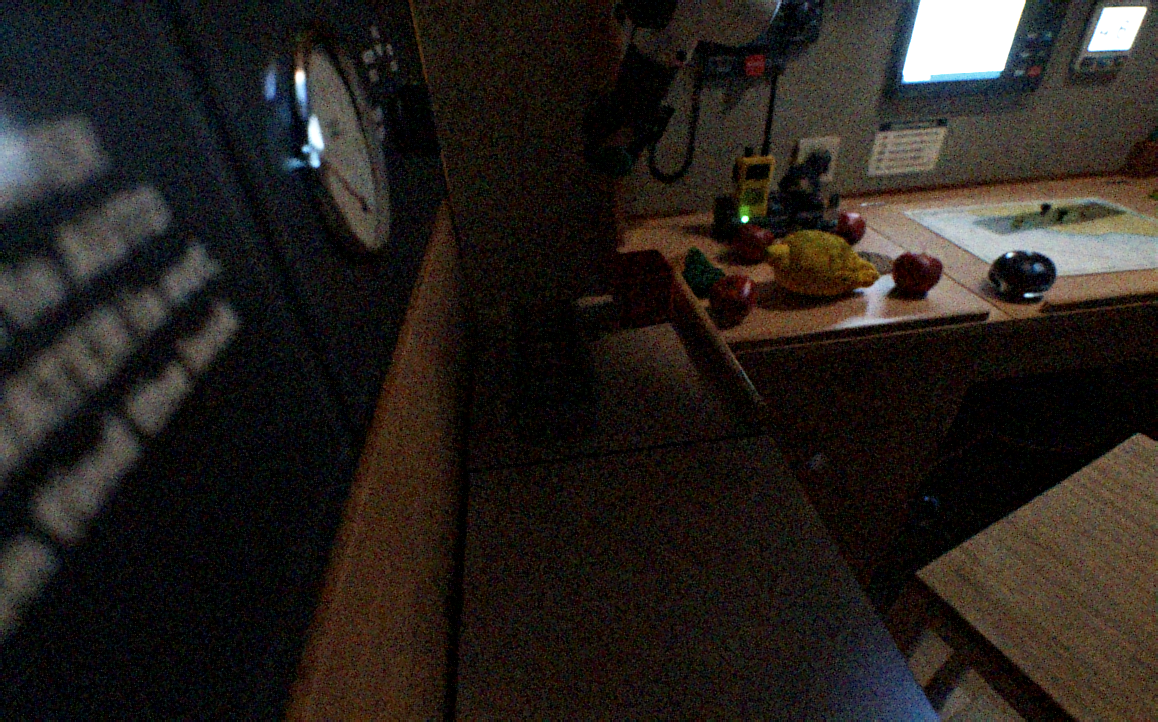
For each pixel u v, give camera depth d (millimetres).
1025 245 811
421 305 315
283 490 132
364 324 209
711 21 514
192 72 112
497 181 1076
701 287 738
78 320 77
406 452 246
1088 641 383
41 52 74
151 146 97
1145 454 524
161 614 86
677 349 475
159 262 96
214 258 114
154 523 88
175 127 105
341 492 167
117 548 79
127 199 90
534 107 998
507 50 935
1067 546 449
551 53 945
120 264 87
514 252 1176
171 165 103
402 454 239
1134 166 1033
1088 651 377
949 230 877
